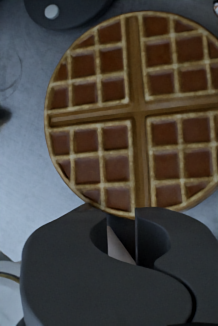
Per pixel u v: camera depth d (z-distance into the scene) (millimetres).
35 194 439
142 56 368
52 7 422
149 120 363
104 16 422
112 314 115
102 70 380
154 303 119
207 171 346
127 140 371
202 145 347
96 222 182
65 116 394
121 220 407
